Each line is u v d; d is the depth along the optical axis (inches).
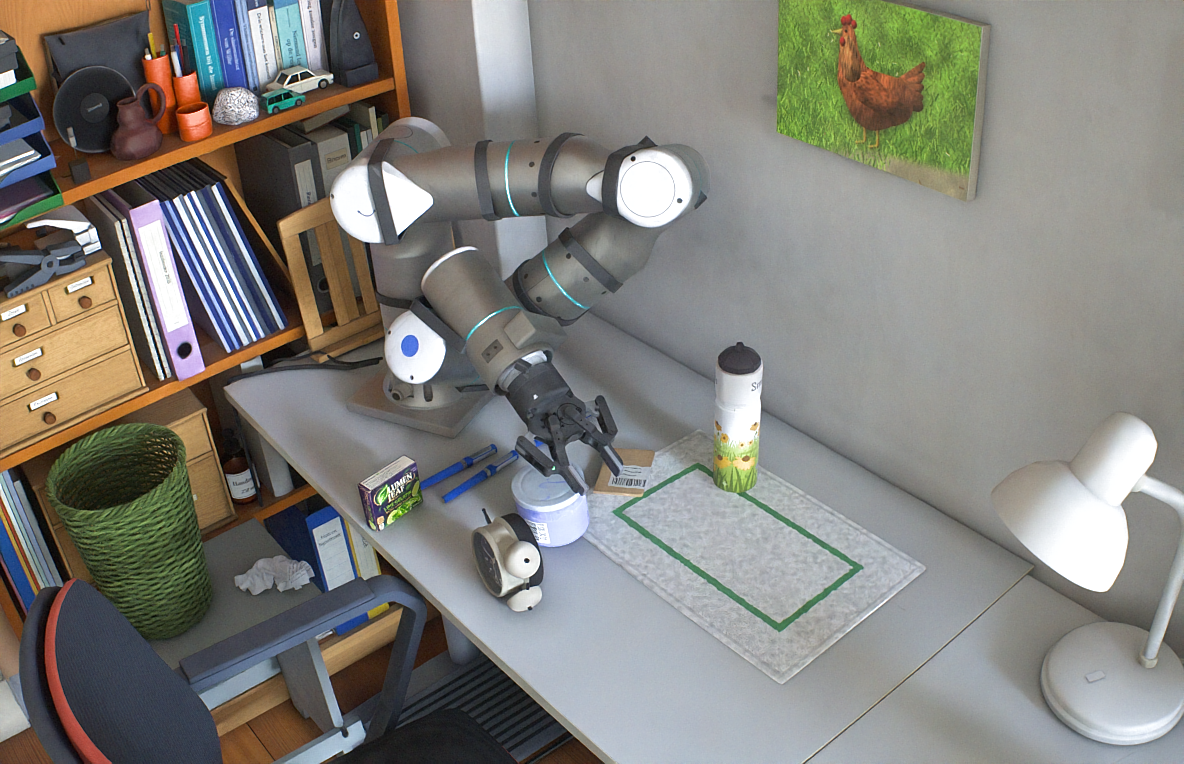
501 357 59.03
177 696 50.41
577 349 77.20
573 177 58.55
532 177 59.11
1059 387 52.29
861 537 59.98
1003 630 53.81
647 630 55.55
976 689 50.85
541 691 52.56
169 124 69.56
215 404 87.47
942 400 58.72
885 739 48.91
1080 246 48.33
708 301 70.82
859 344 62.00
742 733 49.84
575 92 72.77
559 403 59.61
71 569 73.83
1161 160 43.37
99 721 39.89
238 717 87.19
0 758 83.89
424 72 78.18
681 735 49.96
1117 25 42.42
